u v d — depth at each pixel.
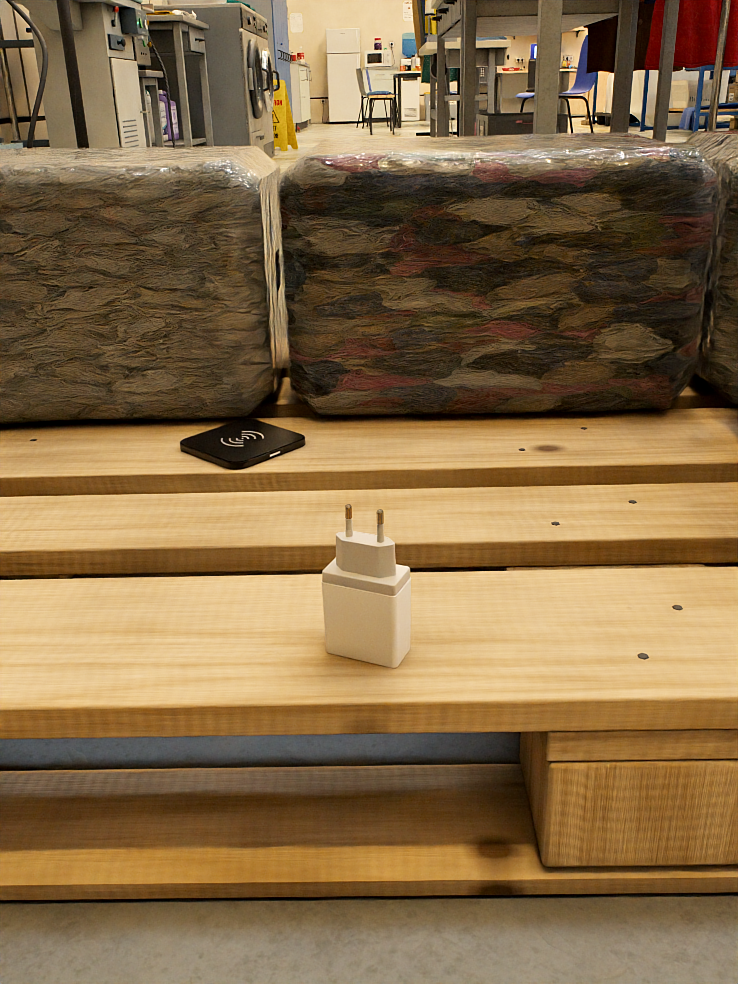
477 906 0.538
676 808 0.514
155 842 0.561
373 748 0.670
